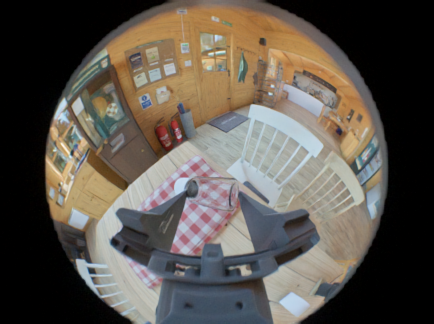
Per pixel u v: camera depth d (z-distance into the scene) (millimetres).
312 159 1285
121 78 412
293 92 3167
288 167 1219
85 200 416
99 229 182
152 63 546
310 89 2983
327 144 1573
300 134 349
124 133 640
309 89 3093
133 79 539
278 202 963
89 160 433
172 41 421
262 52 1252
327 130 2106
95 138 538
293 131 372
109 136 523
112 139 558
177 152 416
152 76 687
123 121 659
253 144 1494
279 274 137
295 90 2993
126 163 811
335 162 250
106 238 172
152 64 557
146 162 1034
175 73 859
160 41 335
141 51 311
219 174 339
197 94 1353
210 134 1673
